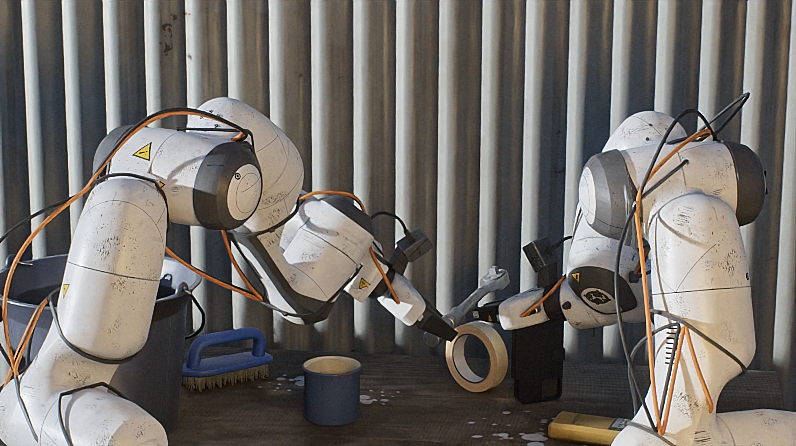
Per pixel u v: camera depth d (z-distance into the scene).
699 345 2.008
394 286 2.643
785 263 3.227
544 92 3.210
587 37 3.177
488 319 2.699
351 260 2.516
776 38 3.145
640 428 2.005
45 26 3.304
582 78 3.193
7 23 3.314
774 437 2.022
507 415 2.799
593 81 3.199
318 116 3.273
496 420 2.778
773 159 3.196
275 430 2.732
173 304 2.628
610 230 2.110
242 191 2.141
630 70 3.181
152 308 2.132
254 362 2.932
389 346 3.374
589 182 2.117
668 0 3.144
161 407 2.673
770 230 3.227
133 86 3.313
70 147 3.352
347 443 2.679
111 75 3.305
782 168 3.196
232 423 2.761
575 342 3.307
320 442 2.681
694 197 2.048
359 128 3.270
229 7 3.252
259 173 2.178
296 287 2.470
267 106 3.291
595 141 3.228
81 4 3.282
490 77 3.215
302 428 2.741
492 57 3.206
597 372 2.999
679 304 2.020
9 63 3.332
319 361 2.801
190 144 2.161
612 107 3.208
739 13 3.146
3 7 3.305
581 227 2.524
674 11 3.145
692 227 2.022
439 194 3.285
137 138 2.193
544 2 3.171
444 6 3.199
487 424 2.761
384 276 2.578
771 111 3.174
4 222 3.398
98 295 2.084
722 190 2.107
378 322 3.358
